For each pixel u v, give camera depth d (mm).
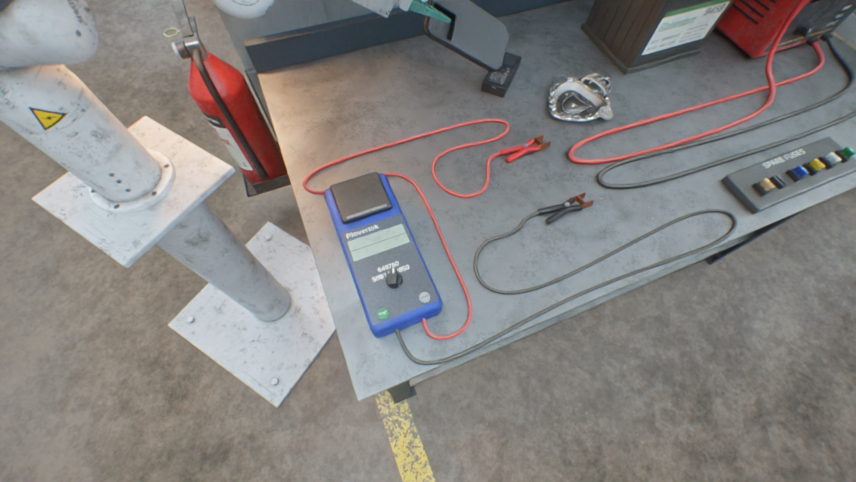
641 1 697
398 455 990
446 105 727
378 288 501
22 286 1173
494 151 677
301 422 1020
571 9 887
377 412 1037
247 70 768
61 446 977
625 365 1117
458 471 978
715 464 1004
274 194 1361
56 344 1095
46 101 422
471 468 982
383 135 686
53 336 1105
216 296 1164
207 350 1088
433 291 501
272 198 1352
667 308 1204
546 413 1049
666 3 658
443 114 716
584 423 1041
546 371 1102
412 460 986
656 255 588
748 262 1291
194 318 1130
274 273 1205
